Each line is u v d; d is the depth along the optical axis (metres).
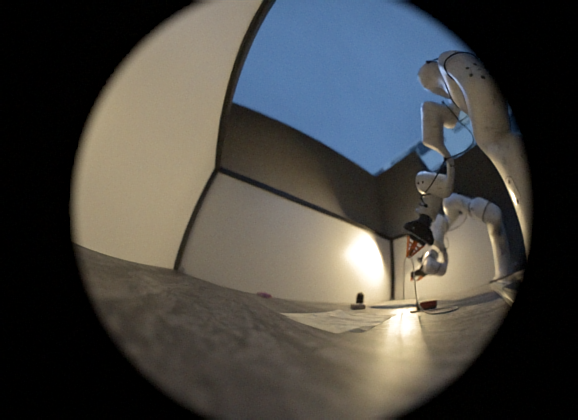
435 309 0.283
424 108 0.348
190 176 0.544
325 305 0.718
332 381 0.060
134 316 0.054
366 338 0.160
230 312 0.223
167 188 0.373
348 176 1.891
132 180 0.190
